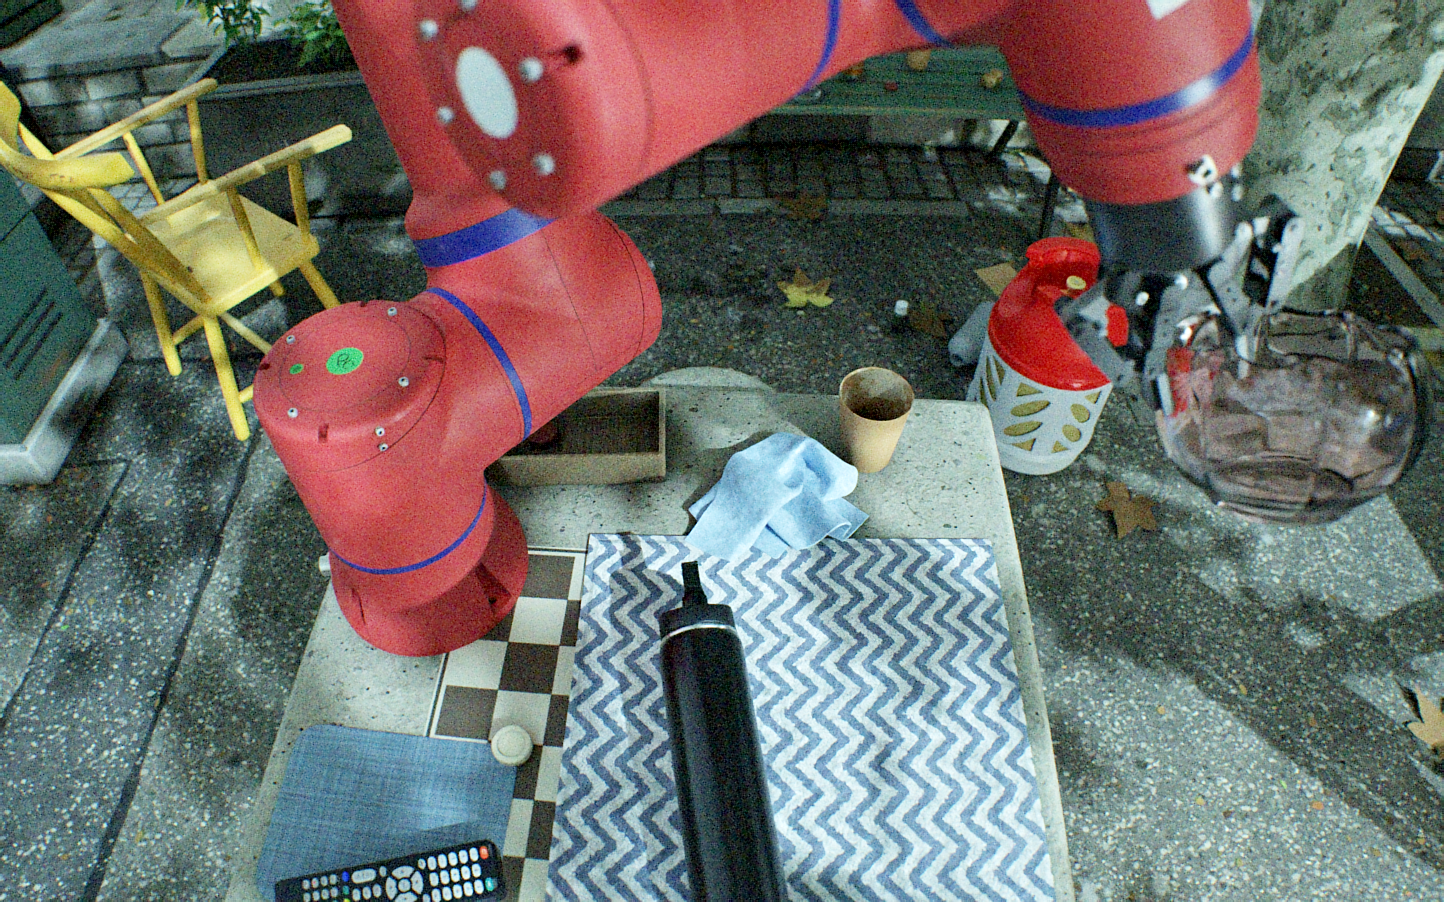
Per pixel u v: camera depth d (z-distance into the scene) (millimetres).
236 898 621
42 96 2548
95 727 1449
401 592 732
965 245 2459
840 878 643
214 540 1755
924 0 304
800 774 703
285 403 606
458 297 693
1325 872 1265
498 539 793
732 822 602
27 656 1544
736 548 850
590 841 664
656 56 247
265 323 2246
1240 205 343
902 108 2104
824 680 762
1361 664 1528
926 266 2388
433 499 678
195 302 1684
